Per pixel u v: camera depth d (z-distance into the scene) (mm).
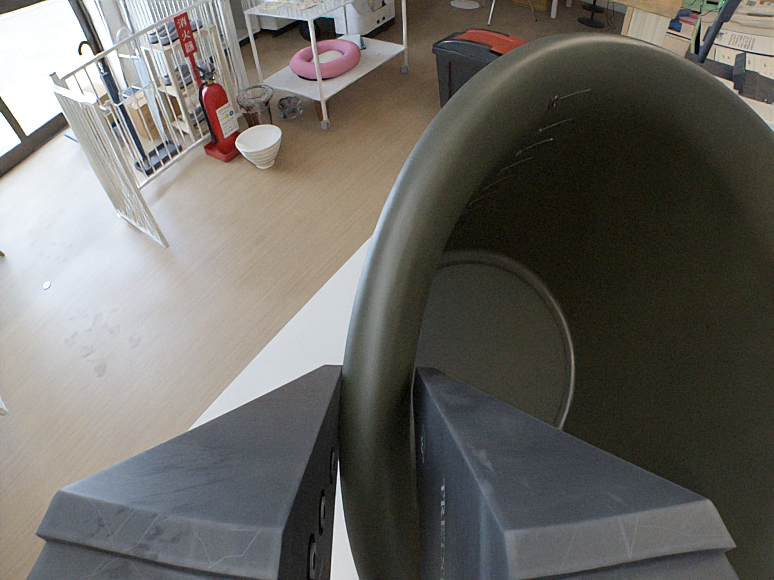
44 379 1510
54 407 1434
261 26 3208
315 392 92
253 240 1868
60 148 2594
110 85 1860
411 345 126
